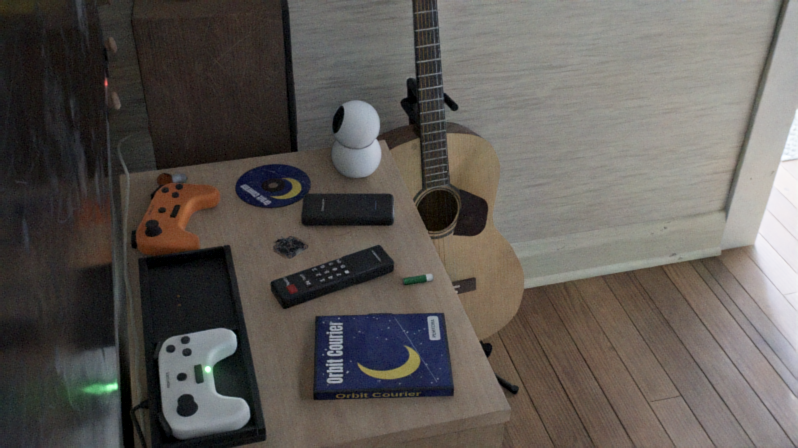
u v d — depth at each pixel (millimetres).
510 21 1958
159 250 1343
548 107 2118
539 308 2338
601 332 2275
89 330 517
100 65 910
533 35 1993
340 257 1362
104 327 594
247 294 1296
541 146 2180
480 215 1948
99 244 641
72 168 552
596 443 2007
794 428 2049
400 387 1146
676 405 2095
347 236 1401
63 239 469
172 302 1263
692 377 2163
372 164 1506
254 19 1483
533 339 2252
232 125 1592
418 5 1743
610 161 2263
